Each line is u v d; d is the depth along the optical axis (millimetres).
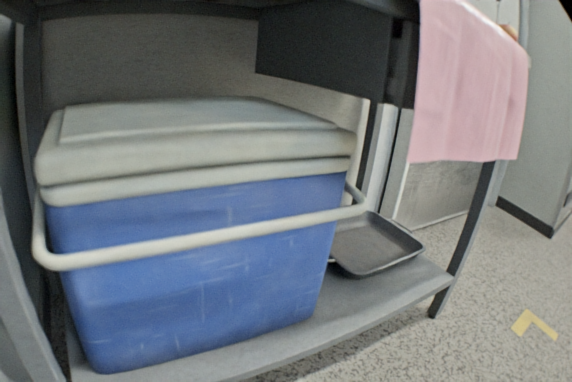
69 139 321
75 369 455
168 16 650
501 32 369
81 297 379
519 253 1157
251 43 758
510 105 445
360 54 429
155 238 390
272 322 562
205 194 394
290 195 452
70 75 620
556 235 1351
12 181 604
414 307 869
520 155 1447
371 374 661
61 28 563
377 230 938
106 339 423
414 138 342
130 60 663
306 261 527
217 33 714
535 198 1385
